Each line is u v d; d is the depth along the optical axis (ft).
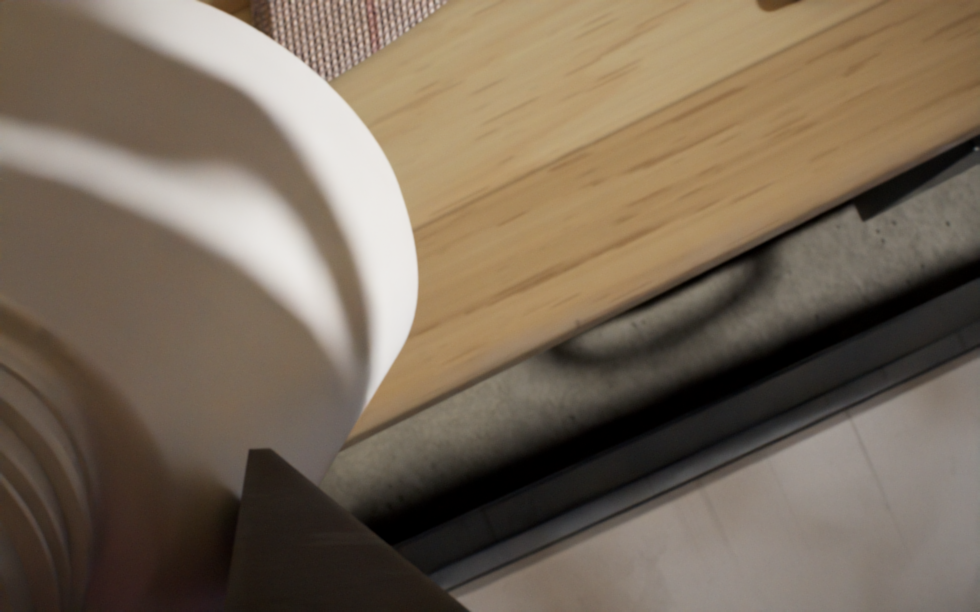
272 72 0.736
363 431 1.023
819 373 3.351
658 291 1.068
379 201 0.723
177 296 0.501
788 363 3.809
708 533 1.096
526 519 3.332
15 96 0.567
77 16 0.678
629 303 1.038
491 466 3.794
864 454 1.099
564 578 1.094
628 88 1.028
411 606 0.354
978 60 1.029
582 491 3.336
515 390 3.805
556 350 3.811
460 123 1.026
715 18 1.031
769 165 1.025
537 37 1.030
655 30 1.030
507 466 3.794
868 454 1.099
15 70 0.594
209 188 0.580
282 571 0.376
